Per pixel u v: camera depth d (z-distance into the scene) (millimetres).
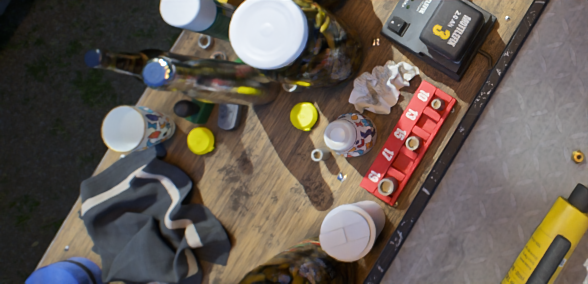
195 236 766
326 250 688
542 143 635
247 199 806
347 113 784
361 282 797
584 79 641
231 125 798
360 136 749
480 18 716
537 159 634
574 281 622
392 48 826
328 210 805
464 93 820
